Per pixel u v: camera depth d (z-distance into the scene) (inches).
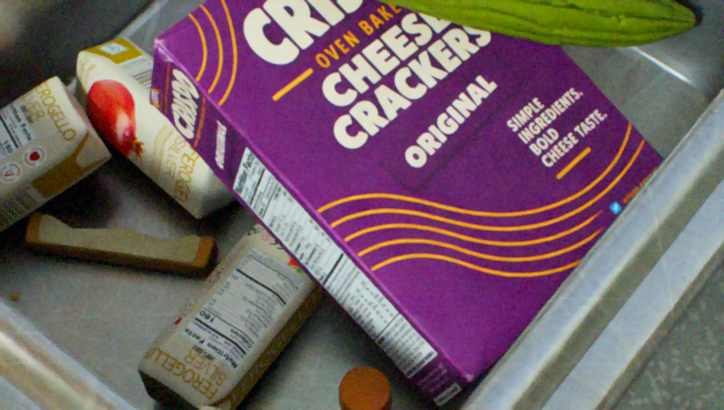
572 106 22.60
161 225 25.29
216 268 23.25
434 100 21.81
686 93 26.58
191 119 22.33
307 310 23.63
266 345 22.64
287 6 21.66
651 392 15.41
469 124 21.84
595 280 16.01
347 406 22.45
